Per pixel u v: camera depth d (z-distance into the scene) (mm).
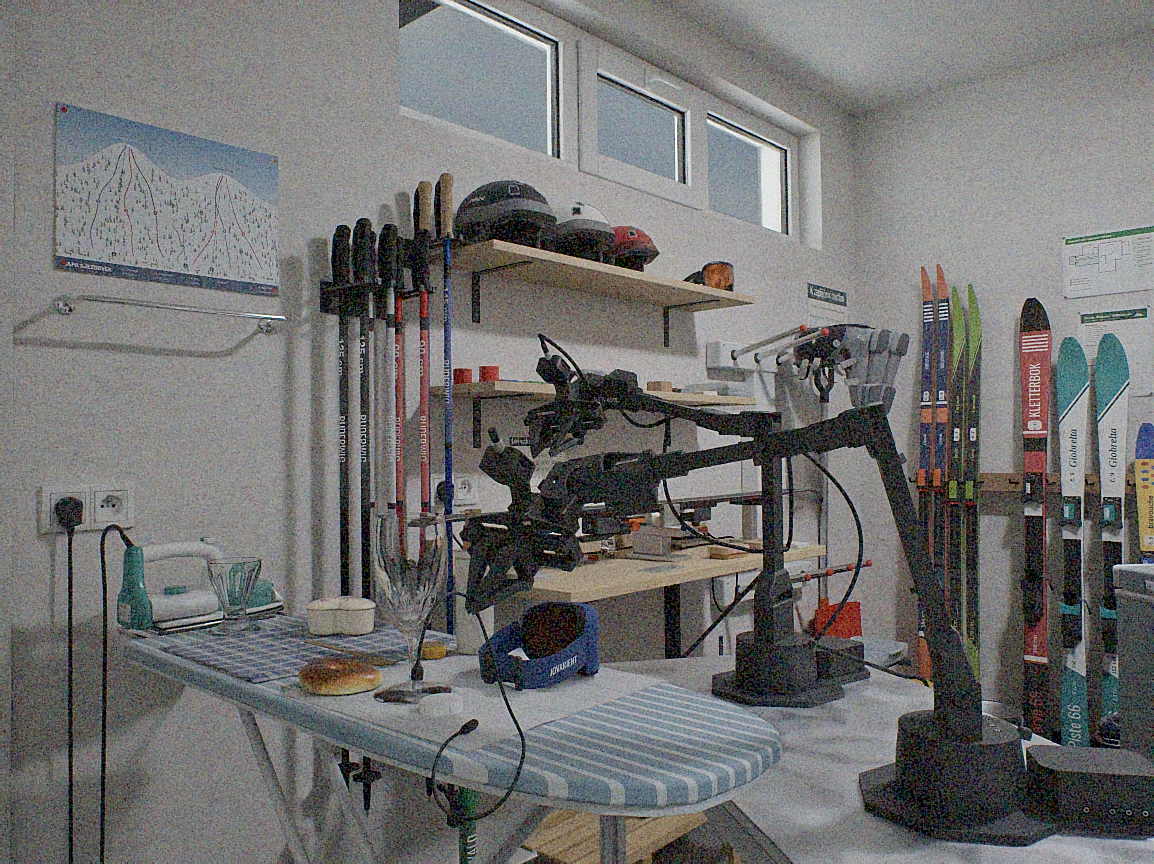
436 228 2063
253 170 1832
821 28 3088
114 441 1623
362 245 1860
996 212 3477
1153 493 3023
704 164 3219
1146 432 3026
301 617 1587
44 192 1550
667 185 3018
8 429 1482
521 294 2389
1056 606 3315
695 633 2929
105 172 1623
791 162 3687
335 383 1964
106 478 1611
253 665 1218
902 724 978
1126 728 2131
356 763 1919
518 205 2029
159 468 1681
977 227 3526
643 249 2380
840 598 3686
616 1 2719
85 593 1580
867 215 3839
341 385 1911
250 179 1827
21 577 1508
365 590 1845
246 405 1811
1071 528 3163
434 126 2187
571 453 2516
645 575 2052
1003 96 3465
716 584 2975
